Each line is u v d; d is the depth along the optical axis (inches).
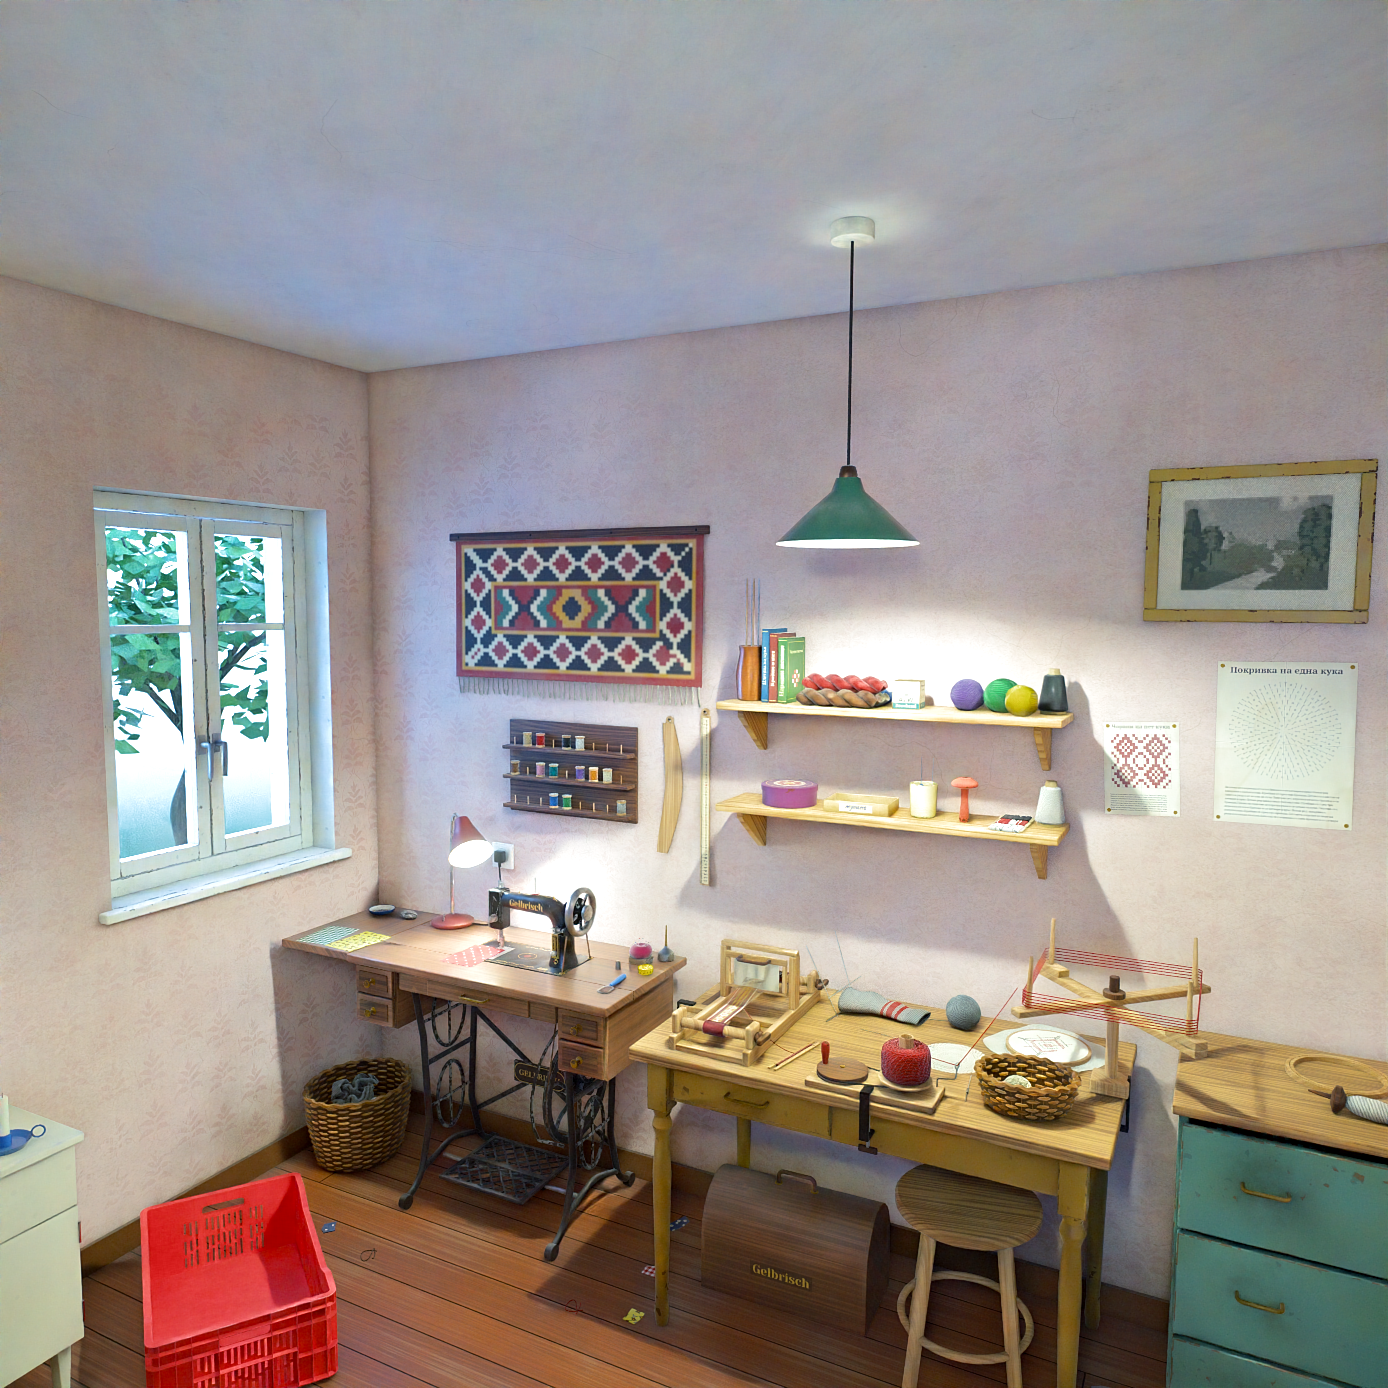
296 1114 136.90
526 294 105.45
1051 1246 108.76
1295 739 95.08
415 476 139.58
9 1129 91.13
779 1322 105.06
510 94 63.92
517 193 79.40
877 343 109.85
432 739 141.73
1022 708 98.66
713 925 124.12
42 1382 96.55
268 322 116.50
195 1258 112.08
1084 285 100.29
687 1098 100.31
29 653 103.94
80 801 109.23
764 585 117.80
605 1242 118.06
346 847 142.60
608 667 127.54
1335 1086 83.71
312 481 134.58
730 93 63.66
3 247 92.09
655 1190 103.05
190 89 63.47
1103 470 100.77
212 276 100.06
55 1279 92.51
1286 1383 82.51
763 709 110.21
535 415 130.11
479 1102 142.84
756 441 116.92
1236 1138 82.81
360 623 143.05
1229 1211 83.44
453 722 139.83
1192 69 60.56
